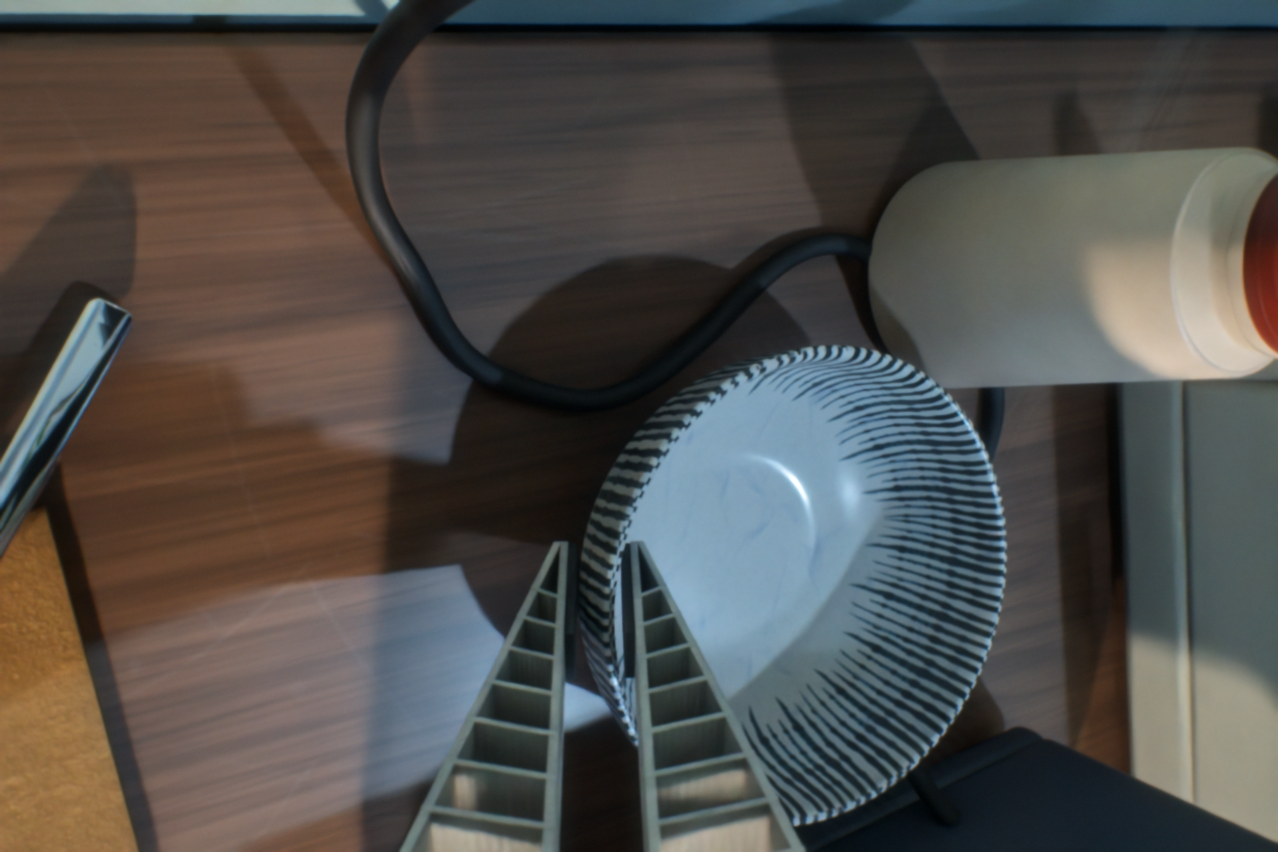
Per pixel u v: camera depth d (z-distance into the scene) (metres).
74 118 0.181
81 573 0.188
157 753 0.197
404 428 0.214
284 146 0.197
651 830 0.142
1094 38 0.298
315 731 0.211
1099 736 0.329
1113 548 0.324
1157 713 0.314
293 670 0.208
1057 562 0.312
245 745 0.205
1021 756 0.284
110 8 0.180
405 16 0.129
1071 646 0.319
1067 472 0.310
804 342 0.260
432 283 0.208
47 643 0.183
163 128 0.187
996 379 0.251
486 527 0.224
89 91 0.181
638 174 0.233
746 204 0.248
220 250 0.194
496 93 0.216
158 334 0.190
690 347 0.235
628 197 0.233
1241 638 0.285
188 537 0.196
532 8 0.214
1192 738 0.305
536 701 0.171
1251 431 0.272
